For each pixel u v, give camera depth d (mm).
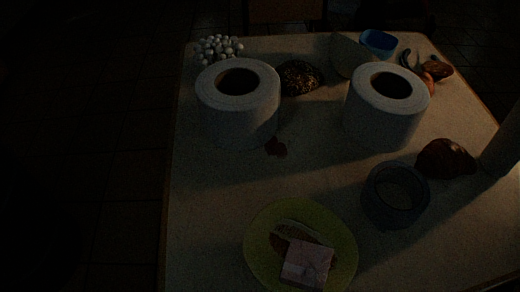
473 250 426
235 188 525
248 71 573
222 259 441
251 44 824
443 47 2212
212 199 511
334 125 618
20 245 836
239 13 2547
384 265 425
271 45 819
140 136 1621
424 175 518
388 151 563
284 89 674
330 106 655
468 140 584
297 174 541
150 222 1284
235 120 515
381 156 563
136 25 2493
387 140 540
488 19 2655
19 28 2665
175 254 446
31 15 2856
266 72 563
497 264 404
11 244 800
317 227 401
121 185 1412
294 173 543
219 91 529
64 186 1404
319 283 320
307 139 594
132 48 2234
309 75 672
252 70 568
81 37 2430
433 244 441
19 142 1611
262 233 397
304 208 420
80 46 2322
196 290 409
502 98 1804
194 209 498
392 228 458
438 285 396
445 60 782
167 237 464
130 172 1463
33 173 1456
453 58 2110
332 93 683
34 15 2909
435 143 524
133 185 1412
